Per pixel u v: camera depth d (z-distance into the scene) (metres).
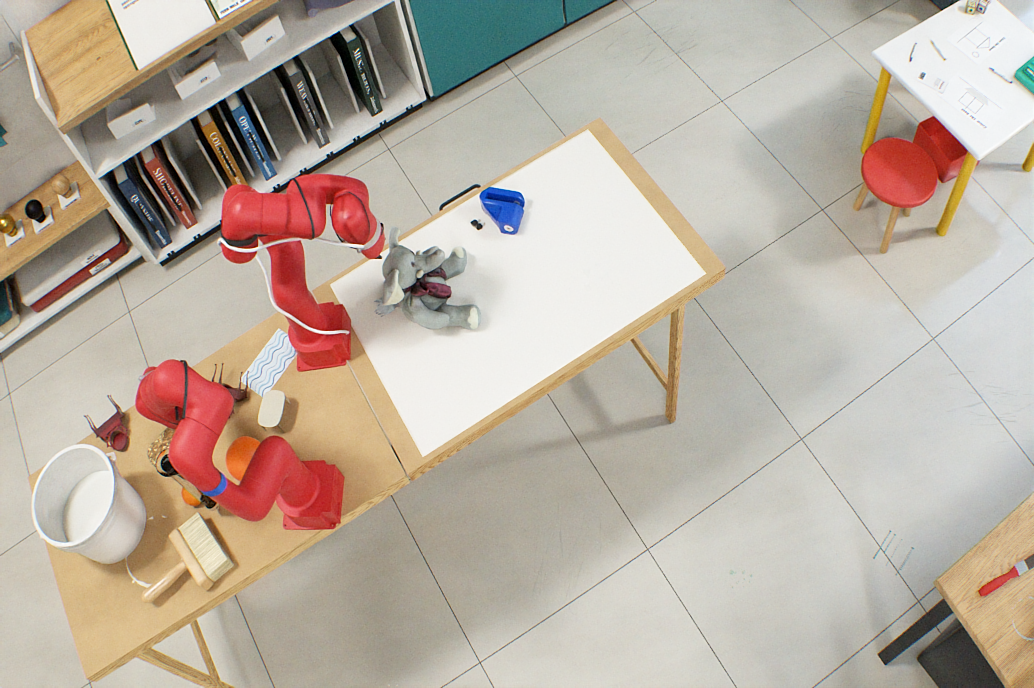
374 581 2.765
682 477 2.775
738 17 3.597
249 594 2.799
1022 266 2.917
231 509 1.721
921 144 3.132
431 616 2.693
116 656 1.931
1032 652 1.698
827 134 3.272
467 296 2.218
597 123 2.404
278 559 1.996
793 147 3.265
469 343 2.160
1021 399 2.710
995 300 2.877
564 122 3.460
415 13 3.134
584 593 2.660
